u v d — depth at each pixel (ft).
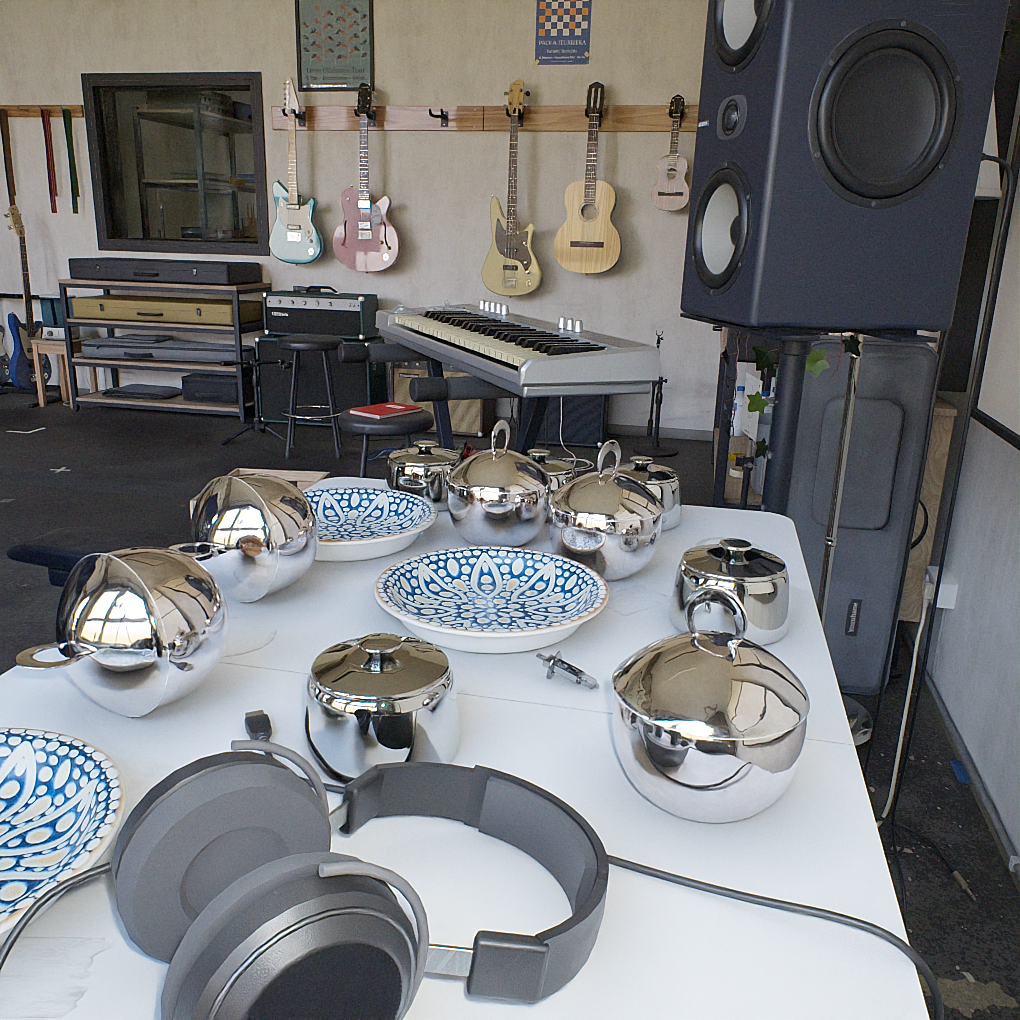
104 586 1.882
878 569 7.426
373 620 2.539
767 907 1.487
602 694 2.164
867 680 7.721
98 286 17.698
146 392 18.524
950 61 3.392
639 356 4.320
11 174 18.830
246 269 17.734
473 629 2.259
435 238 17.496
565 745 1.943
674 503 3.376
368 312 17.152
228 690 2.136
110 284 17.627
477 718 2.042
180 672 1.925
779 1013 1.284
